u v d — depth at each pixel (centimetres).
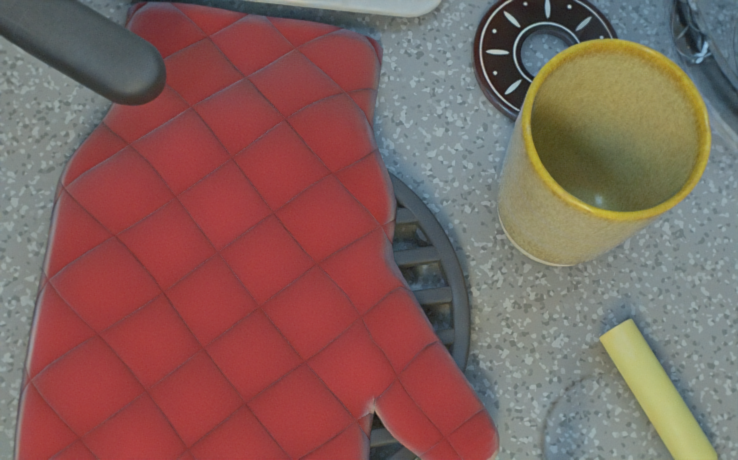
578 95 60.5
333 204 61.1
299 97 62.8
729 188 67.1
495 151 66.3
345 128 62.5
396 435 59.2
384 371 59.3
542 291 64.5
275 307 59.5
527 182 56.3
